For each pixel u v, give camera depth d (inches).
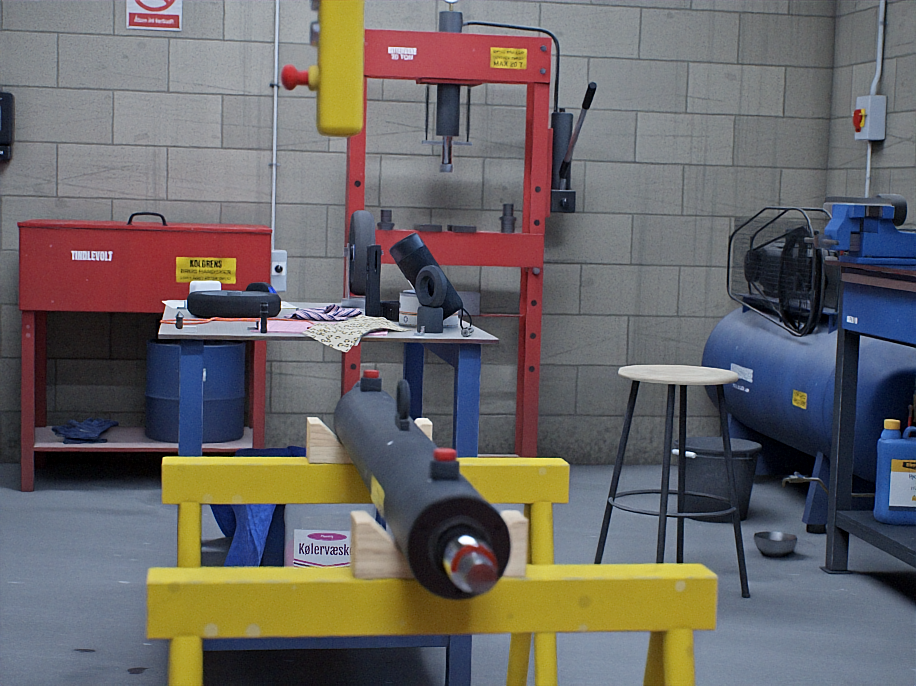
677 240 250.43
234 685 134.99
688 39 247.53
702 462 208.10
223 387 222.95
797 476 198.01
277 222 240.01
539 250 228.55
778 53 250.10
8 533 190.21
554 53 244.33
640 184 248.57
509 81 231.38
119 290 214.44
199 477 91.22
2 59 231.25
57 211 234.62
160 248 214.78
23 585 166.07
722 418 169.23
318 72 72.06
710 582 67.65
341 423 90.17
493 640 151.01
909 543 165.49
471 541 58.49
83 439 221.65
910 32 224.50
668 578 67.34
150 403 224.12
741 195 251.41
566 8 243.94
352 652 145.68
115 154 235.17
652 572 67.99
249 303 132.36
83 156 234.45
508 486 94.25
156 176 236.44
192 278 215.84
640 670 142.87
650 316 250.94
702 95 248.78
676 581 67.40
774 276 230.62
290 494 92.17
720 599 169.21
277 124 238.57
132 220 236.50
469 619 66.09
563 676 140.38
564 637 152.79
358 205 224.05
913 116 223.17
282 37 237.43
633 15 245.74
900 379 194.11
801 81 251.17
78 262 213.20
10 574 170.52
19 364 235.90
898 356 195.27
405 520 62.92
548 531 94.24
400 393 77.88
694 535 201.10
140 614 156.30
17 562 175.95
